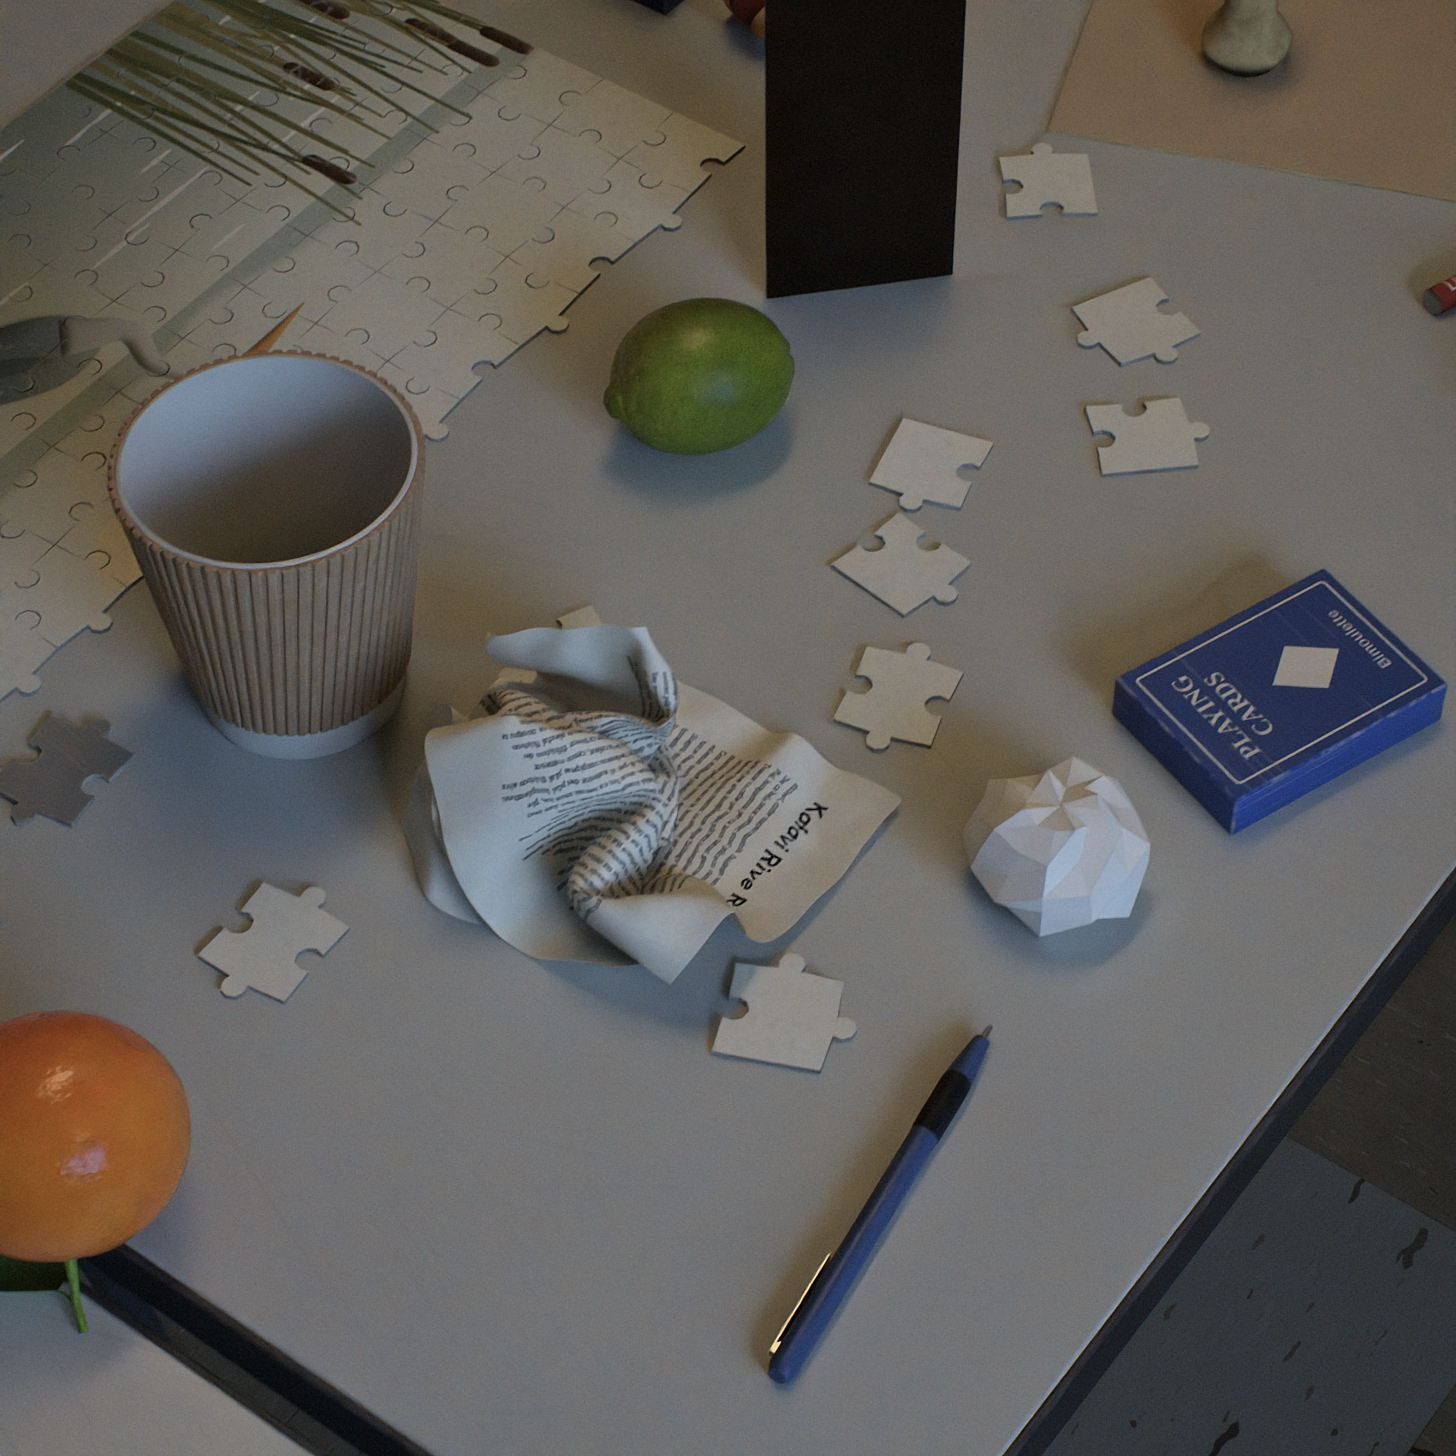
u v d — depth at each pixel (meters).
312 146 1.397
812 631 1.224
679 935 1.098
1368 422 1.286
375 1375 1.034
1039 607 1.229
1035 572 1.240
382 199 1.375
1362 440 1.280
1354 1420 1.847
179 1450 1.020
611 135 1.397
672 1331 1.042
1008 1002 1.118
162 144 1.400
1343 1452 1.835
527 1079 1.102
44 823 1.175
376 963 1.133
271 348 1.321
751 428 1.258
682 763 1.185
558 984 1.126
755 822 1.160
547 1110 1.095
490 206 1.371
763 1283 1.052
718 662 1.215
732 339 1.244
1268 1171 1.949
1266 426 1.285
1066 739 1.189
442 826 1.123
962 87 1.416
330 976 1.130
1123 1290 1.048
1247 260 1.344
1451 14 1.437
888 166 1.296
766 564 1.245
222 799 1.180
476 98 1.414
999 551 1.247
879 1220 1.056
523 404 1.301
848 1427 1.020
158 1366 1.038
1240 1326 1.885
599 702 1.191
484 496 1.270
